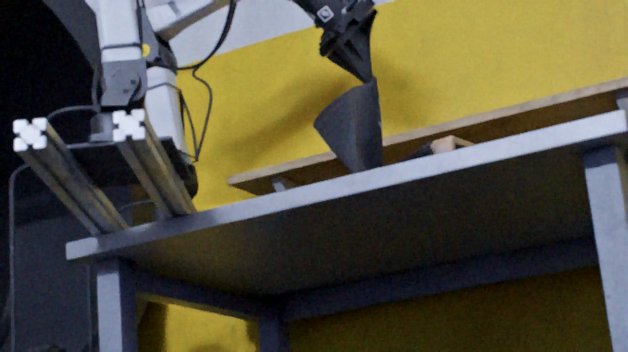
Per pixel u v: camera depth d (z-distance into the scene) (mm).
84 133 2775
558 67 2311
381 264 2195
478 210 1879
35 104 2802
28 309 2741
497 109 2178
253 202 1812
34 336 2654
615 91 2091
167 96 2283
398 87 2474
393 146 2283
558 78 2306
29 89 2791
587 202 1888
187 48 2771
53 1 2502
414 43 2479
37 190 2852
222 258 2046
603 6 2293
